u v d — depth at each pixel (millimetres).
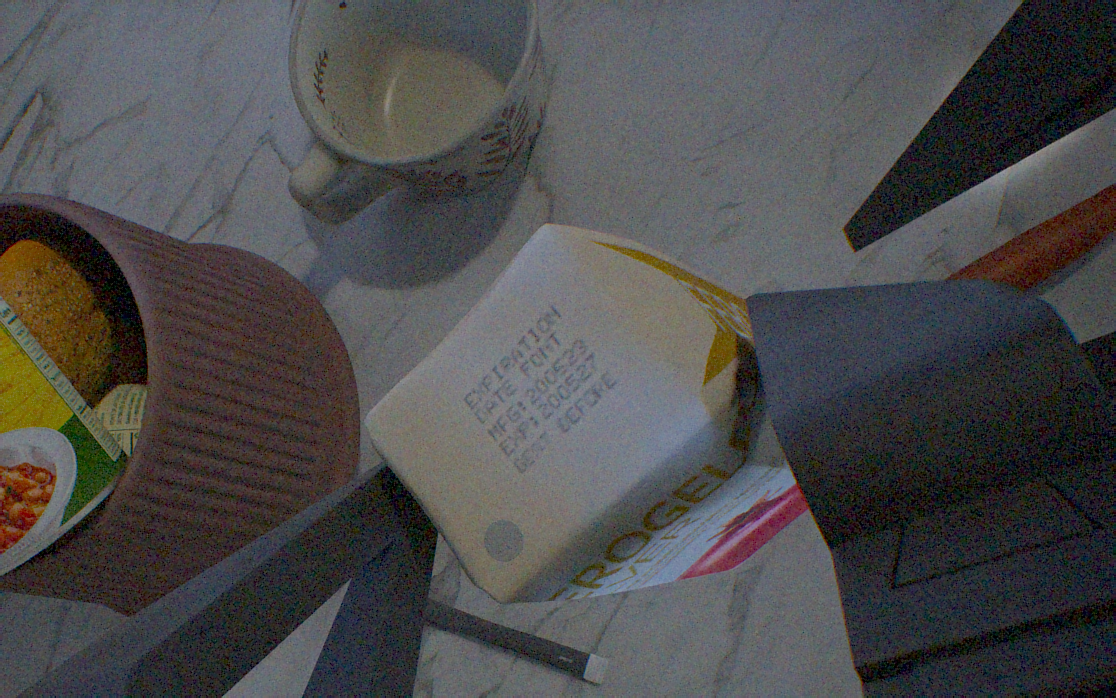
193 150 622
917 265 482
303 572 144
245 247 606
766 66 509
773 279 503
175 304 436
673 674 512
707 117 517
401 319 570
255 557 143
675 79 524
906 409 78
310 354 530
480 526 150
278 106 603
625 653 521
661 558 166
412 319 568
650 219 525
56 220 469
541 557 146
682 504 148
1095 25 131
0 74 675
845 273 492
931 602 73
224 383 457
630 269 144
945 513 78
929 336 84
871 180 490
